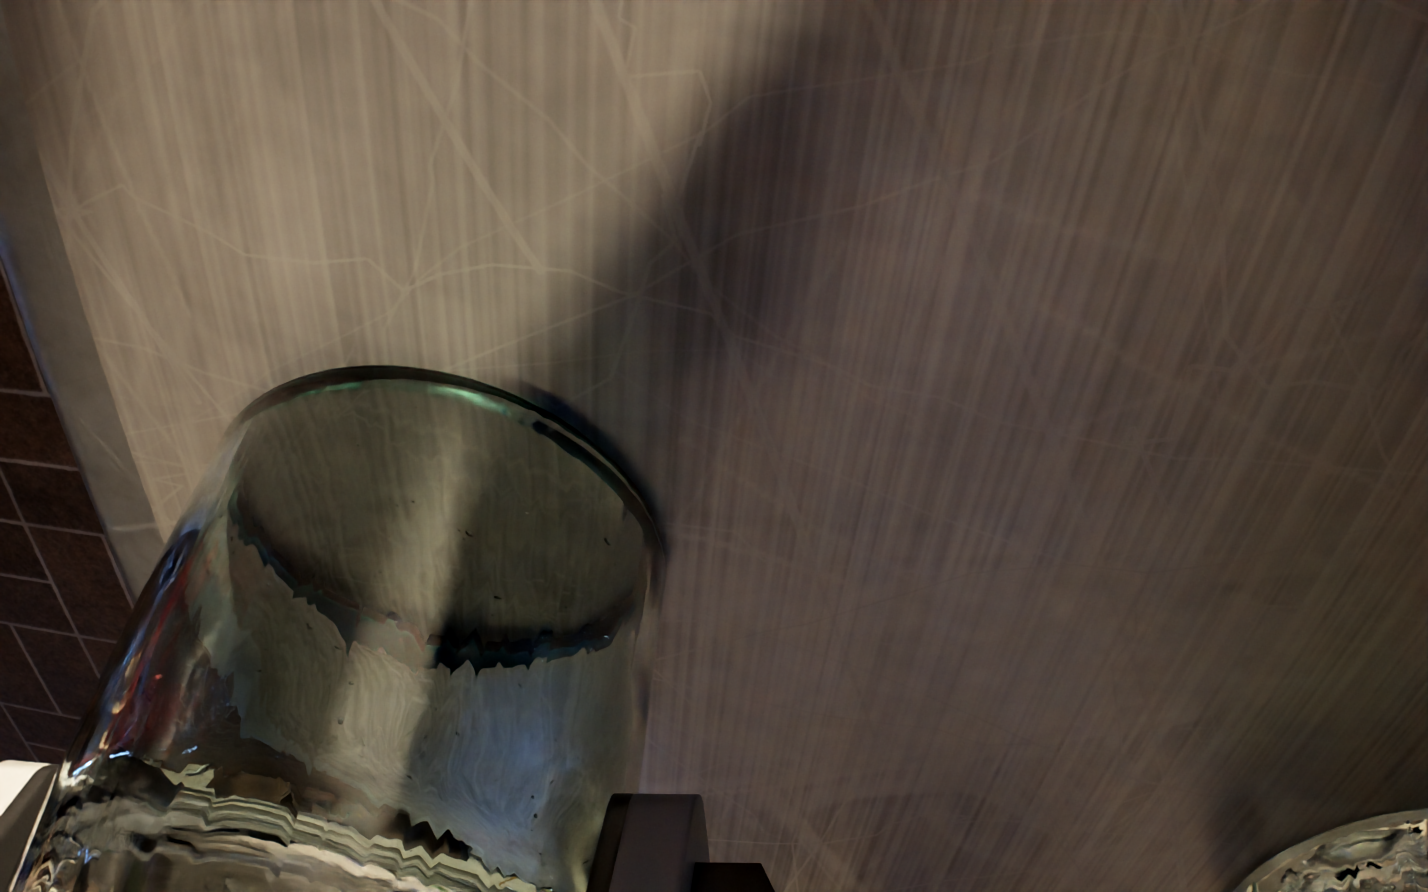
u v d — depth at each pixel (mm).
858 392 110
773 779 158
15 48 89
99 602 1708
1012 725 145
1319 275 96
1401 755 146
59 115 93
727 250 100
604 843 87
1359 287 96
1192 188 92
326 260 103
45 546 1623
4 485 1535
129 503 129
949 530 122
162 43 88
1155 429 110
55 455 1482
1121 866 170
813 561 126
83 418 120
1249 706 140
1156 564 123
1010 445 113
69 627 1766
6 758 2121
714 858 175
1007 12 83
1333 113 85
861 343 106
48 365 115
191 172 97
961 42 85
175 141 95
